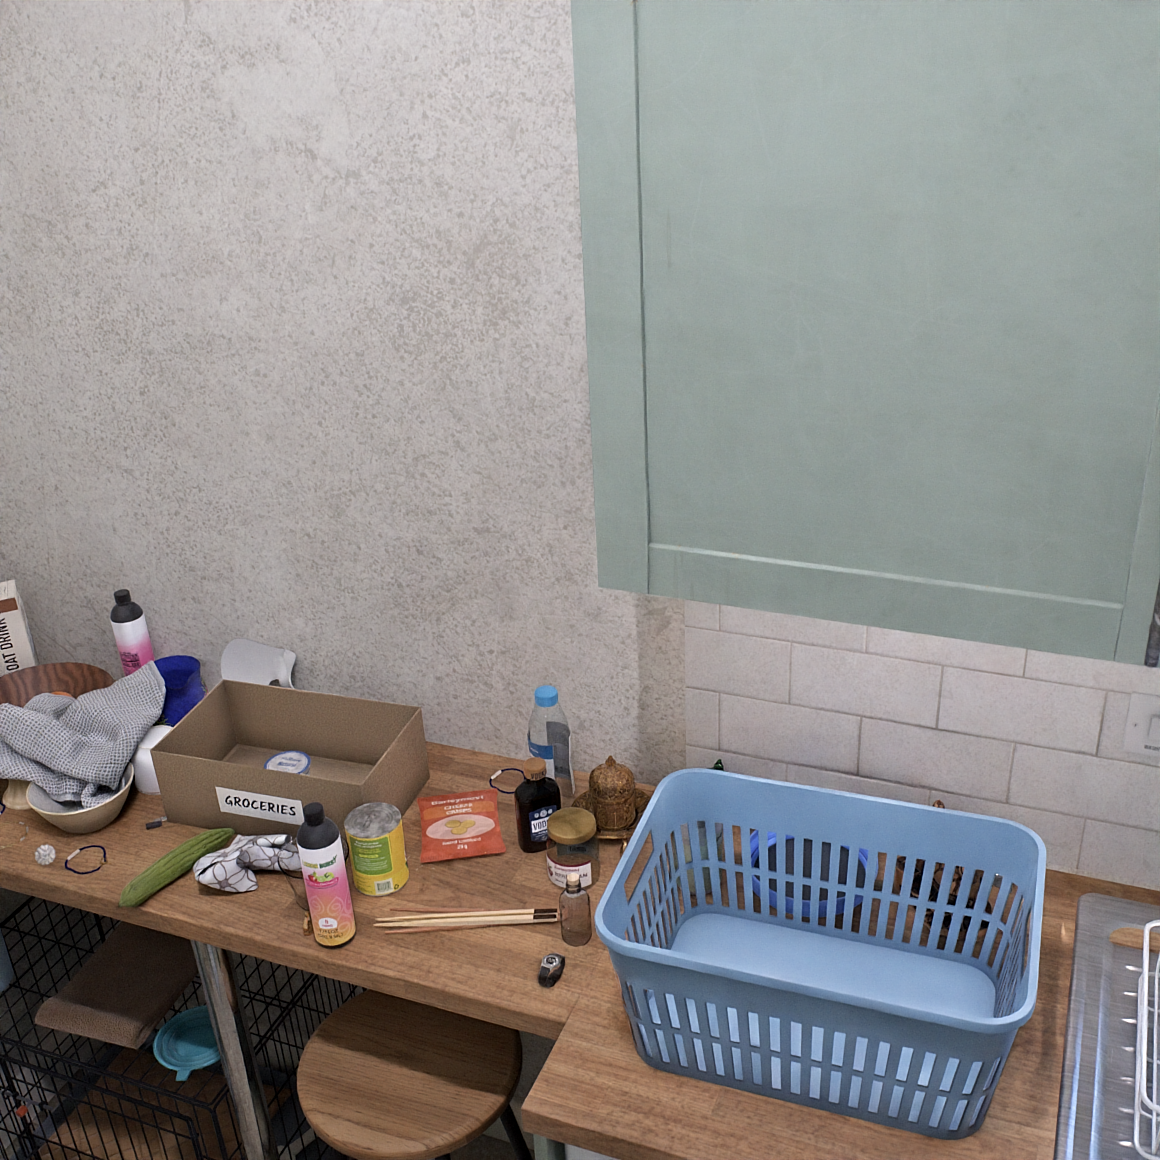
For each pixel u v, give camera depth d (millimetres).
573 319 1653
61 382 2025
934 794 1773
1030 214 1103
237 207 1760
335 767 2026
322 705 1992
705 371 1279
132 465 2051
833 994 1297
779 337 1235
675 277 1245
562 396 1710
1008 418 1190
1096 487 1190
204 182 1760
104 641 2268
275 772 1809
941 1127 1373
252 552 2042
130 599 2140
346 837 1827
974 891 1615
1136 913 1668
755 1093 1447
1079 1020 1515
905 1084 1351
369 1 1558
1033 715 1662
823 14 1091
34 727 1924
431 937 1688
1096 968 1587
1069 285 1118
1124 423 1155
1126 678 1592
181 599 2149
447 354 1745
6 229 1924
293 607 2064
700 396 1293
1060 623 1256
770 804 1613
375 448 1861
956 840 1545
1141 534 1187
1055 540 1227
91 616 2251
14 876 1842
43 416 2072
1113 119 1048
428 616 1970
